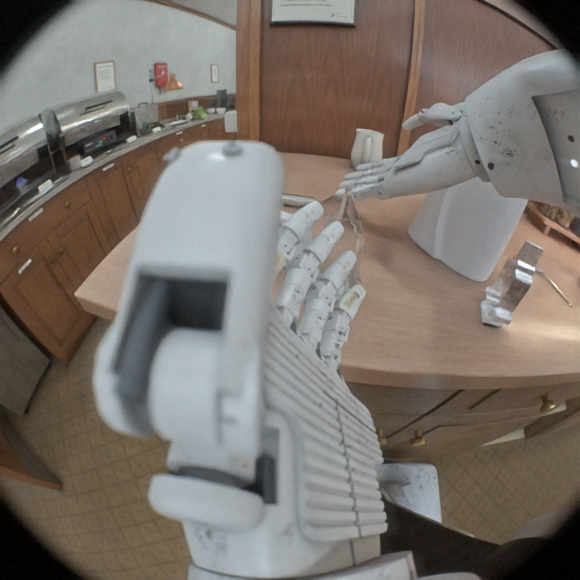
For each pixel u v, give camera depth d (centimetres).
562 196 7.1
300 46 42.1
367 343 20.3
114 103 96.0
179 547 44.5
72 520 34.6
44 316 74.1
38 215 63.0
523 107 5.8
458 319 22.2
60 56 50.6
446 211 25.9
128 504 52.8
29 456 42.8
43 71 46.1
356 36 37.2
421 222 30.1
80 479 52.6
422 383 19.4
